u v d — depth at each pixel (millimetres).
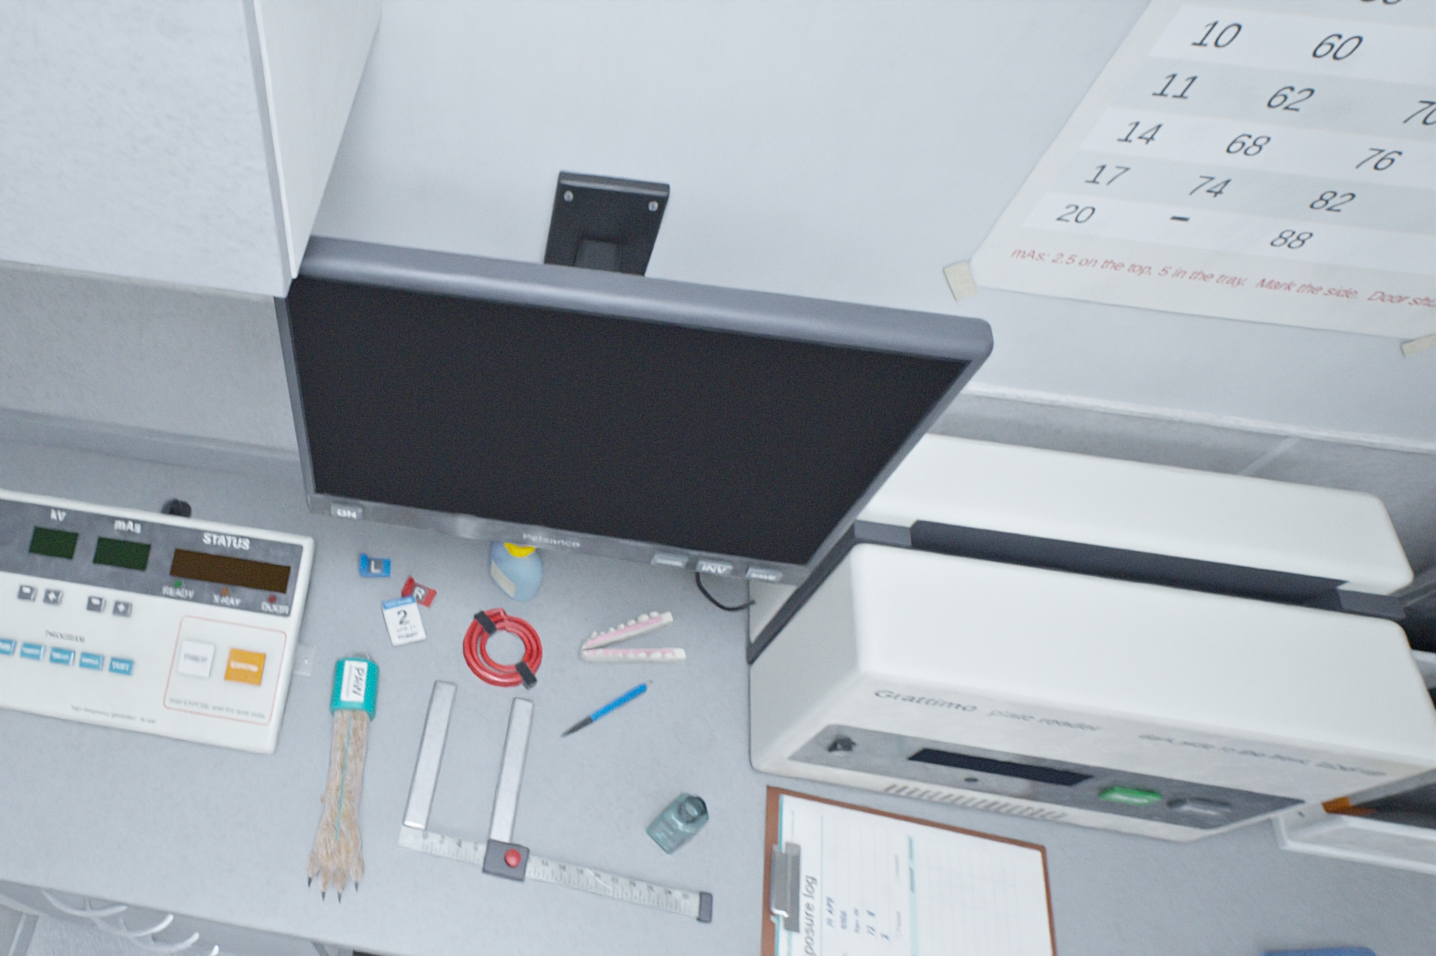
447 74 753
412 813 1057
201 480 1301
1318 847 1034
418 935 1004
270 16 447
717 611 1198
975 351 596
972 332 598
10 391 1255
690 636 1181
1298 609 838
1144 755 853
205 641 1104
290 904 1020
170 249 547
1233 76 648
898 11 652
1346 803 1027
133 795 1080
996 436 995
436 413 747
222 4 412
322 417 779
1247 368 864
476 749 1107
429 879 1033
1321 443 922
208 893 1026
